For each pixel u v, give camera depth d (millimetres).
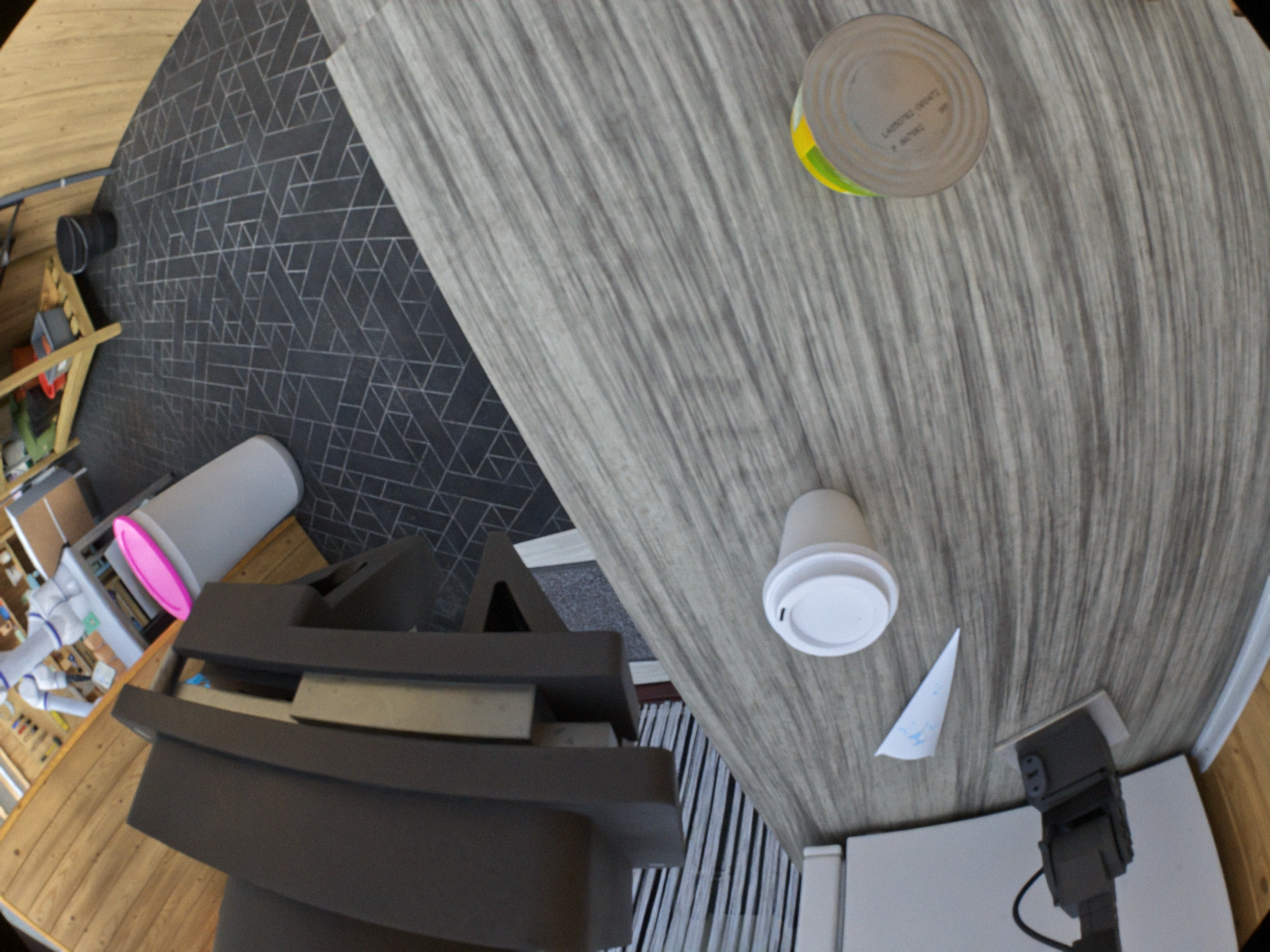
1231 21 89
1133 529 297
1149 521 289
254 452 1676
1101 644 356
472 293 338
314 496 1895
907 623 395
